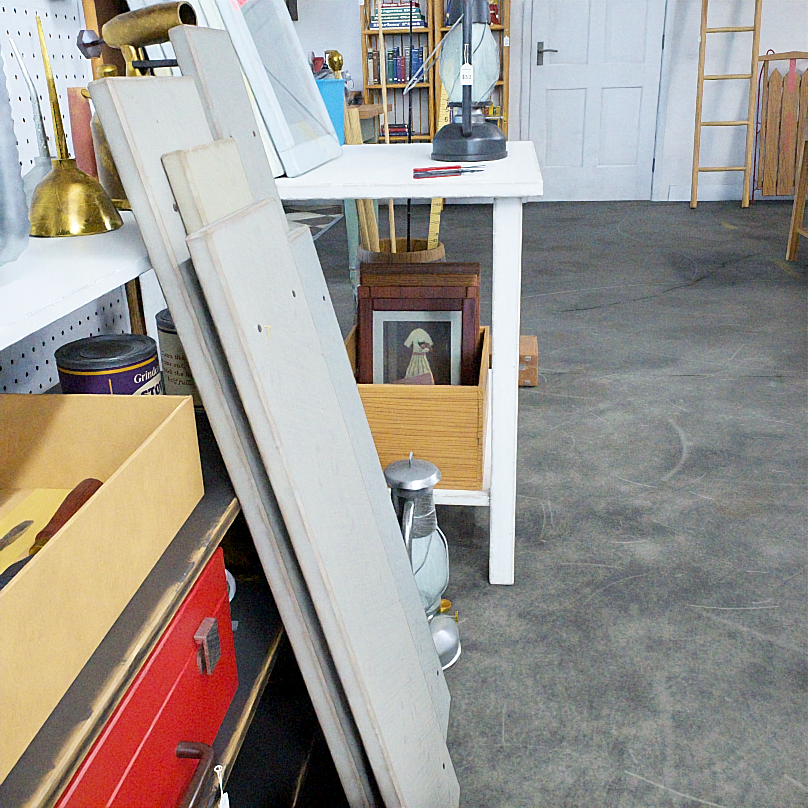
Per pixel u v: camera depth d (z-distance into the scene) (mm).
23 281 660
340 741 879
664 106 5832
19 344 1070
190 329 733
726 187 5972
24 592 494
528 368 2549
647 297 3534
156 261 714
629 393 2497
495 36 5820
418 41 5873
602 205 5957
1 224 618
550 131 6005
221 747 823
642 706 1272
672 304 3418
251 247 771
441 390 1488
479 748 1202
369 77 5784
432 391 1491
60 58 1155
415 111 6063
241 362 716
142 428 777
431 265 1806
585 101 5904
